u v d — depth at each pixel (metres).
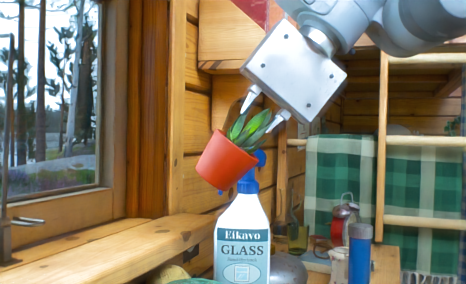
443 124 3.231
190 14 0.901
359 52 1.817
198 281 0.592
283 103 0.615
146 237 0.650
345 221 1.247
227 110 1.000
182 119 0.854
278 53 0.597
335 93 3.144
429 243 1.382
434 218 1.335
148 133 0.786
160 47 0.794
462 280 1.444
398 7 0.566
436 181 1.369
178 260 0.804
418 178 1.395
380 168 1.365
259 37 0.887
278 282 0.908
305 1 0.584
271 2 1.002
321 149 1.484
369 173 1.427
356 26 0.596
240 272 0.687
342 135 1.484
